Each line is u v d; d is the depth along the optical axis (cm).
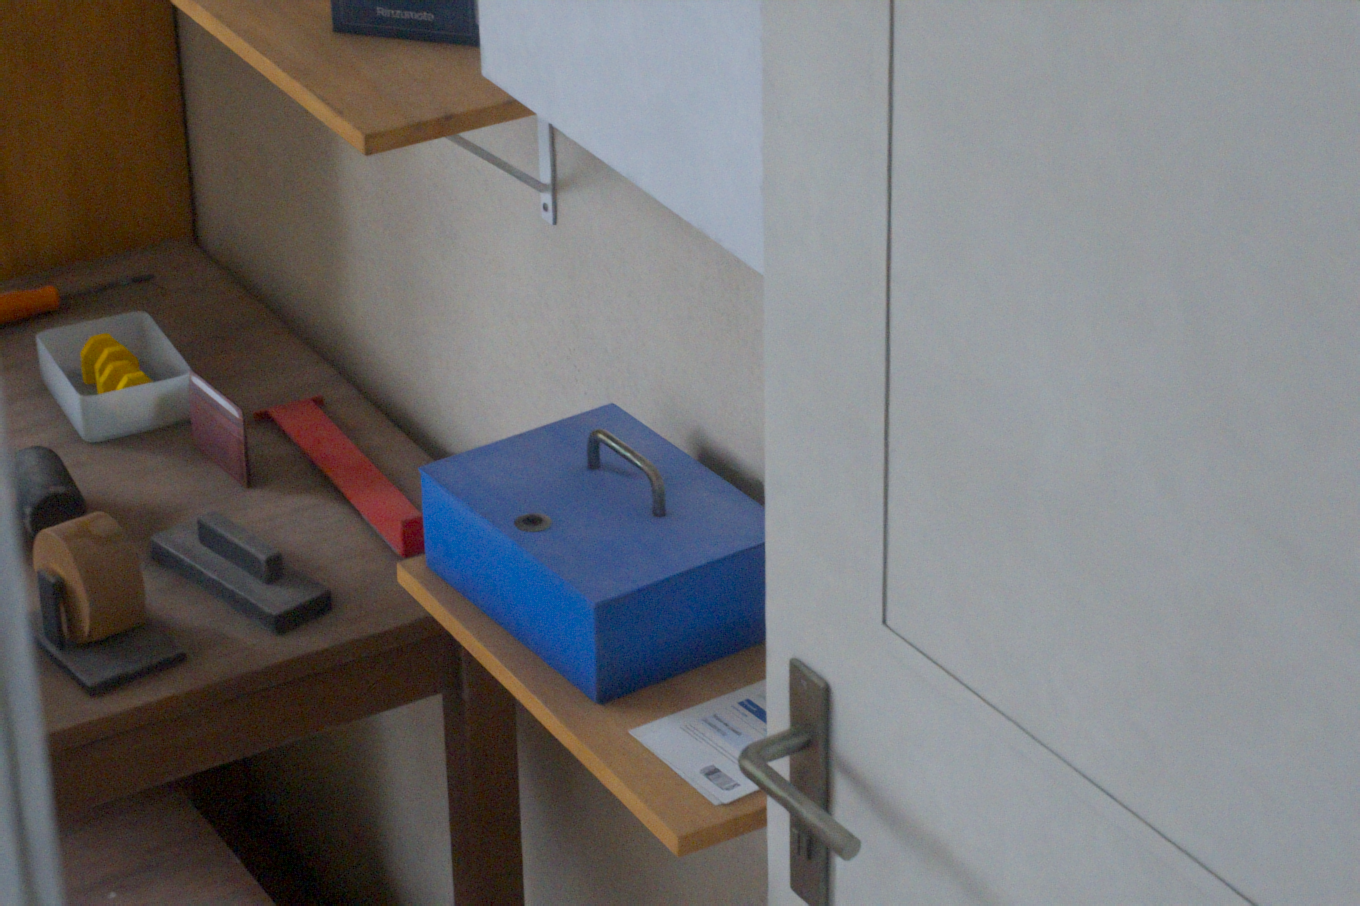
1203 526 189.7
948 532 212.0
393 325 331.3
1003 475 205.1
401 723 356.8
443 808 352.6
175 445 326.1
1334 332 175.8
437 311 321.2
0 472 80.3
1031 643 207.5
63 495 308.6
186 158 367.0
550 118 254.0
